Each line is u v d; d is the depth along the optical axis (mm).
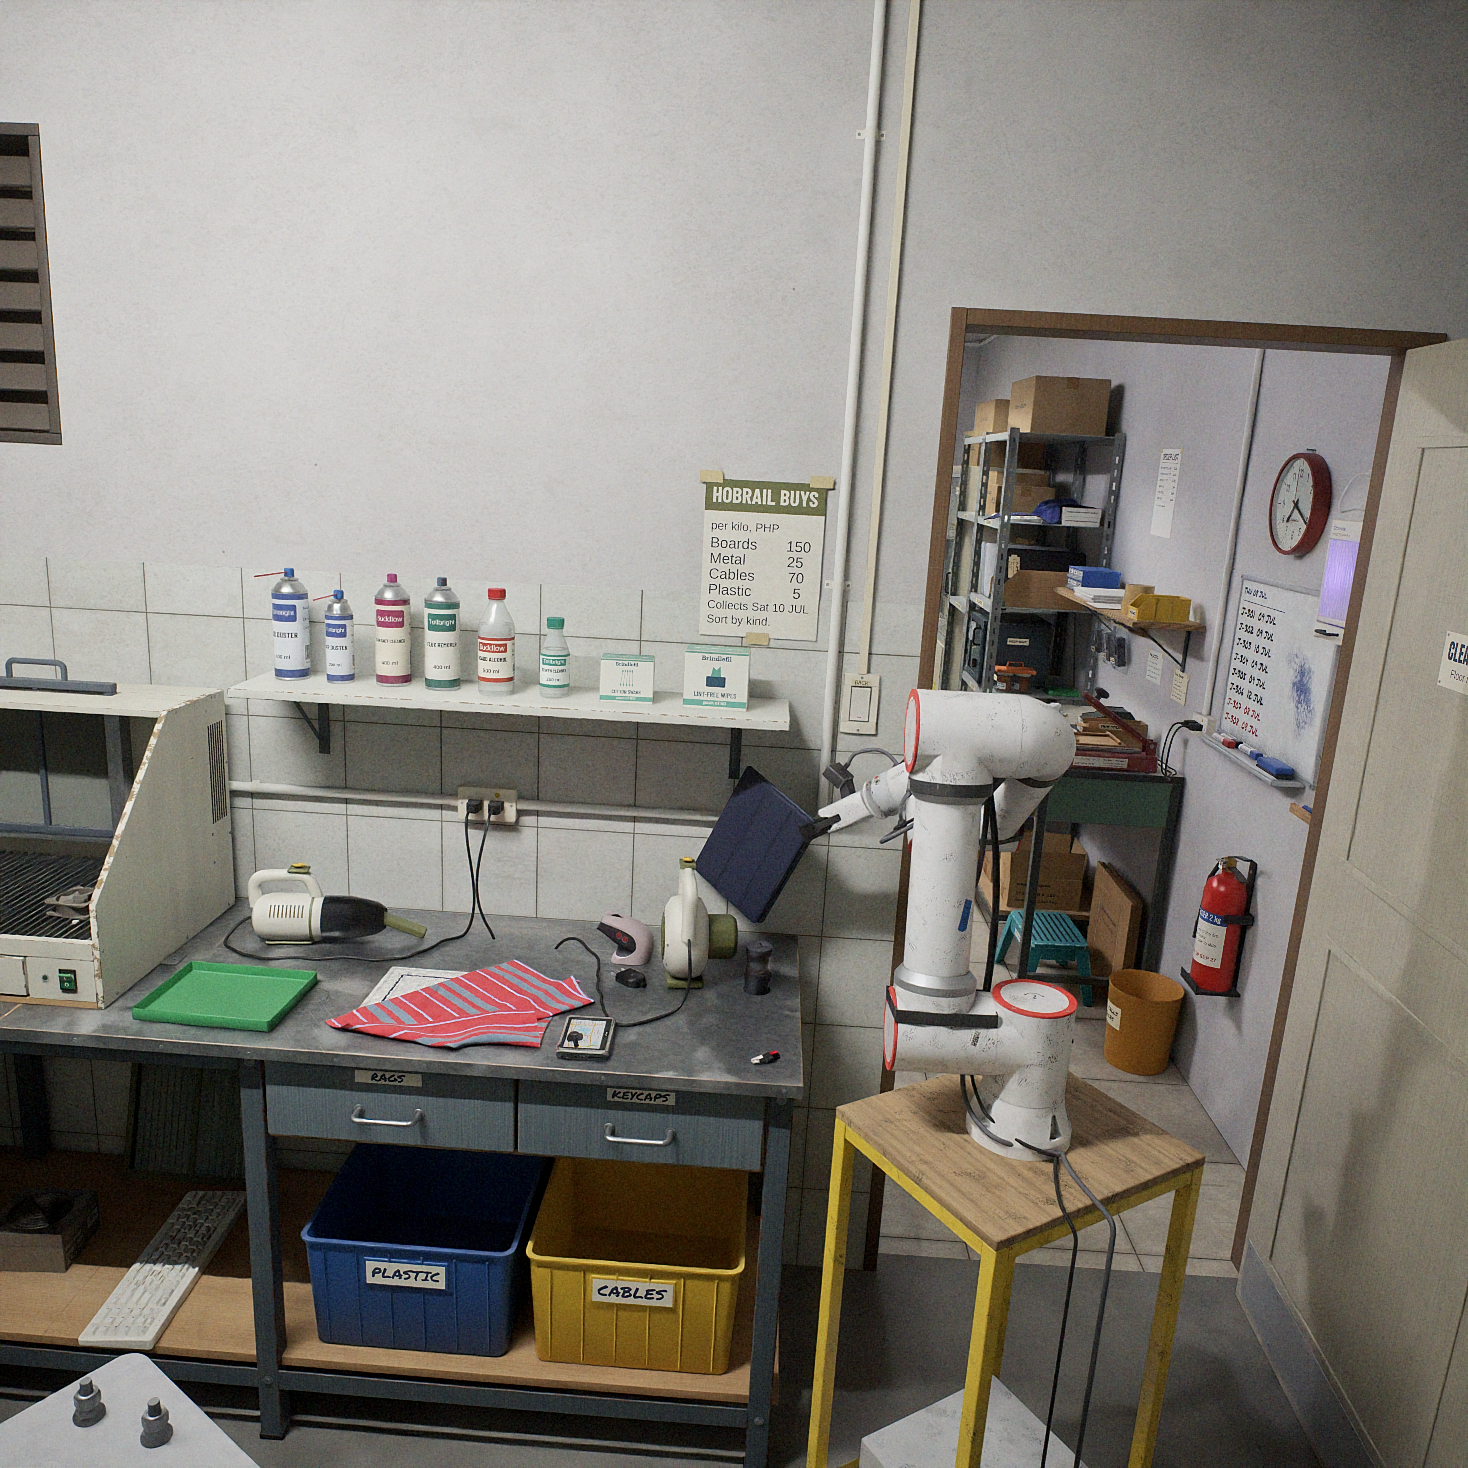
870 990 2394
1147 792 3614
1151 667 3978
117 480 2221
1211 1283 2563
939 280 2069
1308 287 2043
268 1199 1916
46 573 2267
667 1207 2371
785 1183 1862
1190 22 1953
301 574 2244
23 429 2234
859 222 2039
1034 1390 2235
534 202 2070
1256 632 3110
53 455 2215
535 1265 1969
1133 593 3651
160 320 2147
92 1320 2044
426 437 2175
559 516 2198
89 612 2282
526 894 2379
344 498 2209
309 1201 2425
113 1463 1011
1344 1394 2001
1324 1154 2151
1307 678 2798
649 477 2174
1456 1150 1732
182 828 2137
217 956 2131
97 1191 2416
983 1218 1446
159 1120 2468
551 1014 1968
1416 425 1998
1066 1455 1786
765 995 2093
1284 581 2983
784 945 2317
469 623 2252
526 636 2253
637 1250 2321
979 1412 1468
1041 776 1571
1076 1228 1486
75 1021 1866
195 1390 2127
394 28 2013
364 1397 2134
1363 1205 1994
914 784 1552
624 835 2339
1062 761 1547
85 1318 2065
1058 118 1998
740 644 2237
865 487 2160
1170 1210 2817
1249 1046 3022
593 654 2255
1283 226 2021
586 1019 1934
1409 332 2046
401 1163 2379
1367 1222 1976
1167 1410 2200
